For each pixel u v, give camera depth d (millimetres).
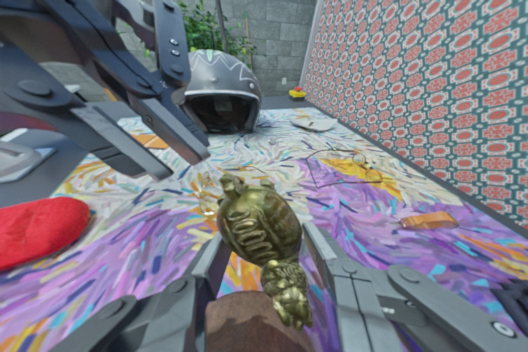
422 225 281
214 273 69
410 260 236
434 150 389
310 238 82
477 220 298
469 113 318
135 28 71
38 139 437
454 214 307
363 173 391
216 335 83
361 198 327
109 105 659
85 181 325
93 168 357
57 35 51
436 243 259
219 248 80
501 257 246
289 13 1820
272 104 777
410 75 394
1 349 153
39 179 324
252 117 439
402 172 402
